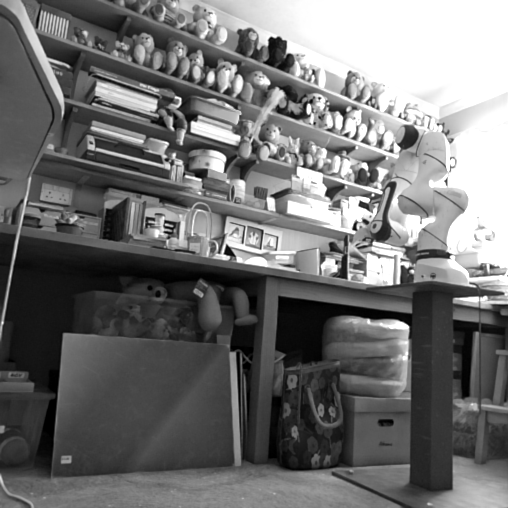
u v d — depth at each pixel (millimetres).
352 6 3011
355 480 1728
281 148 2978
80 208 2588
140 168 2468
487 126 3767
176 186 2587
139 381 1779
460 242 3445
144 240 2085
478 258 3274
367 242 2297
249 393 2156
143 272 2236
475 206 3590
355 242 2285
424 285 1670
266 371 1975
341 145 3400
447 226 1838
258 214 2943
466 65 3528
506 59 3424
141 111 2571
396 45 3359
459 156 3840
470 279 3137
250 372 2182
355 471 1858
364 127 3295
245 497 1488
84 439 1617
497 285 3072
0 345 2083
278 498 1502
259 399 1945
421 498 1568
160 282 1996
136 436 1705
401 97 3497
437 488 1676
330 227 3153
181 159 2917
